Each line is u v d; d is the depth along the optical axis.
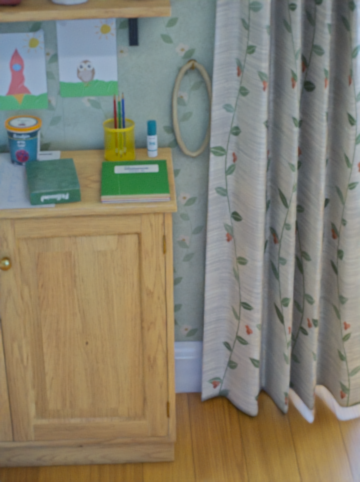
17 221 2.811
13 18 2.731
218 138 3.034
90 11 2.732
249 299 3.171
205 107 3.075
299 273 3.249
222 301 3.281
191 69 3.023
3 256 2.854
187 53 3.001
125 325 2.966
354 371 3.309
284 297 3.185
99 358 3.010
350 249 3.110
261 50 2.825
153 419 3.109
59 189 2.797
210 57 3.009
